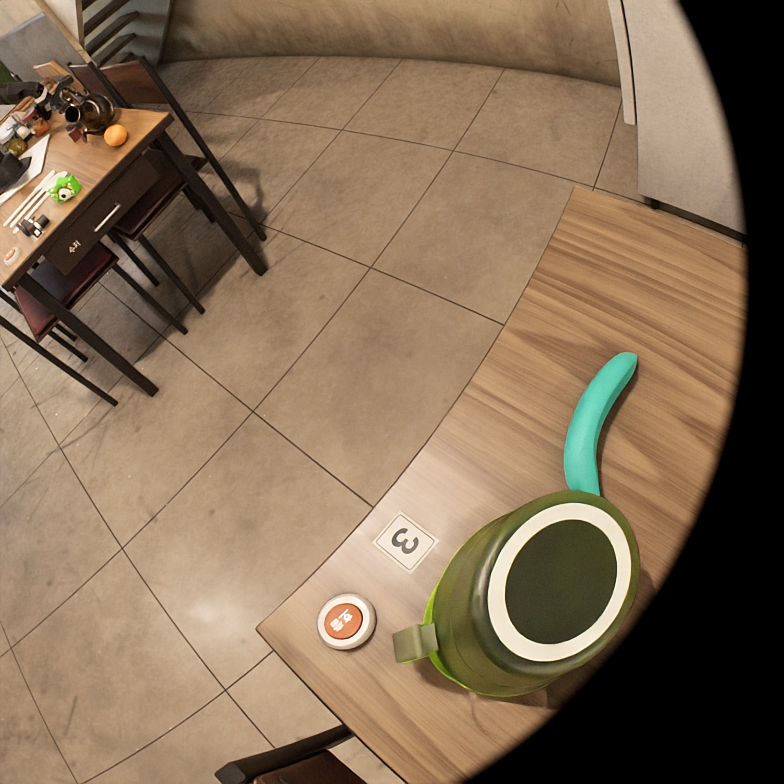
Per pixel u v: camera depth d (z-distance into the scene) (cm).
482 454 44.8
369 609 40.6
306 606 45.7
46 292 153.8
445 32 190.6
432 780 24.1
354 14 227.0
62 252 149.1
